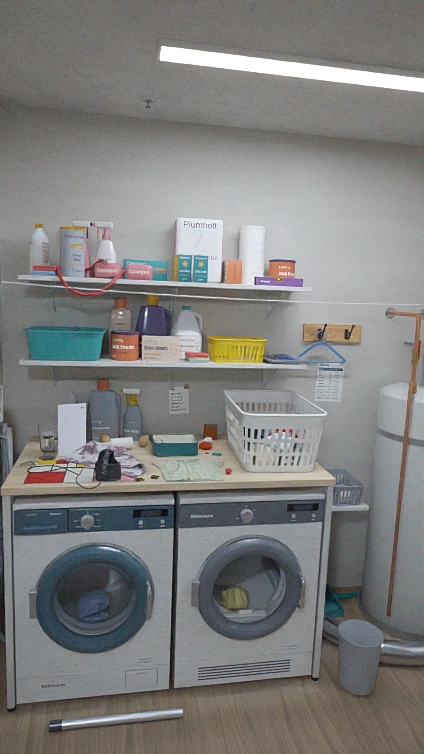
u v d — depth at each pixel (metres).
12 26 1.625
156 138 2.455
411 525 2.497
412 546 2.506
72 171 2.412
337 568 2.992
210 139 2.499
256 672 2.219
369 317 2.787
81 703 2.093
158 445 2.307
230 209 2.567
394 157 2.675
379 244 2.733
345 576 3.010
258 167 2.560
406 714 2.102
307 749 1.921
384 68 1.803
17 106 2.329
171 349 2.381
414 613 2.544
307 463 2.182
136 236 2.508
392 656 2.350
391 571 2.551
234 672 2.200
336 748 1.930
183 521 2.049
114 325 2.468
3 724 1.978
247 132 2.525
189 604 2.114
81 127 2.389
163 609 2.097
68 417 2.261
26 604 1.992
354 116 2.301
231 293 2.633
